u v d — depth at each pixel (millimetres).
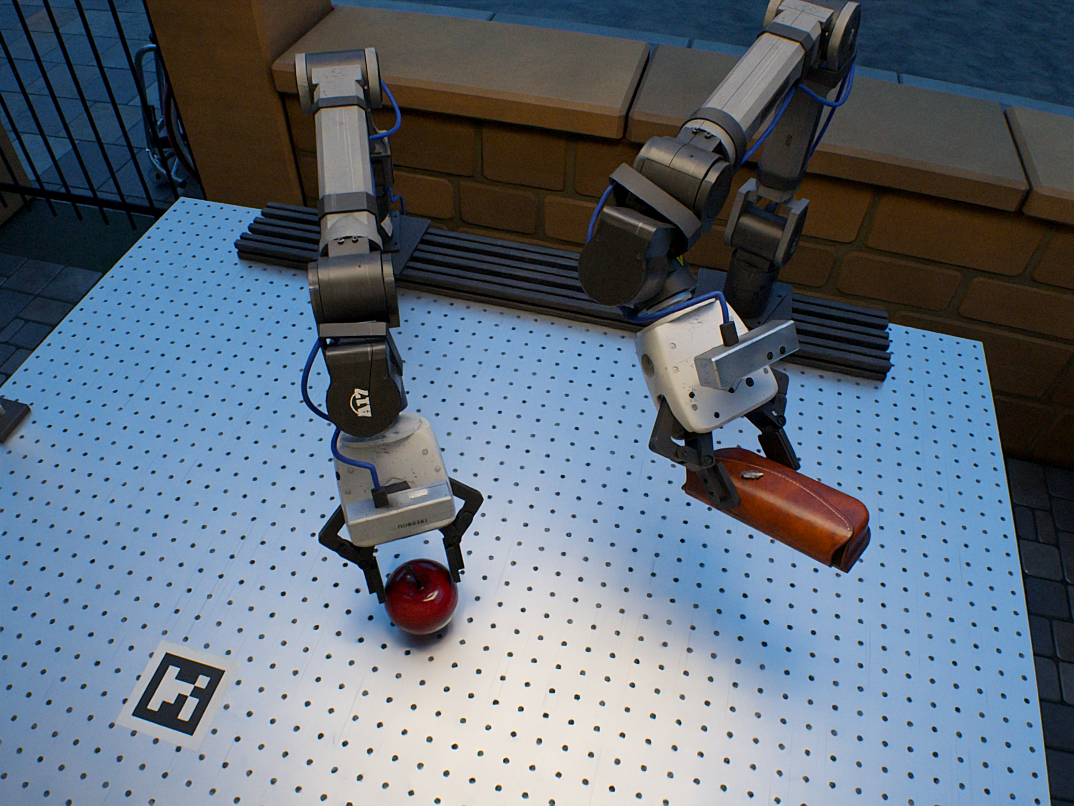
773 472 667
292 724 725
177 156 2512
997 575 848
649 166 633
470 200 1867
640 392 1019
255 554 846
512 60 1703
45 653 759
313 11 1822
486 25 1829
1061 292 1631
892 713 744
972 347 1094
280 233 1182
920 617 813
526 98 1598
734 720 739
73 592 806
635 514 894
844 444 969
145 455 931
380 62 1686
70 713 720
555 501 903
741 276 1012
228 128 1857
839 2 726
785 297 1097
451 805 682
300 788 694
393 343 632
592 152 1691
